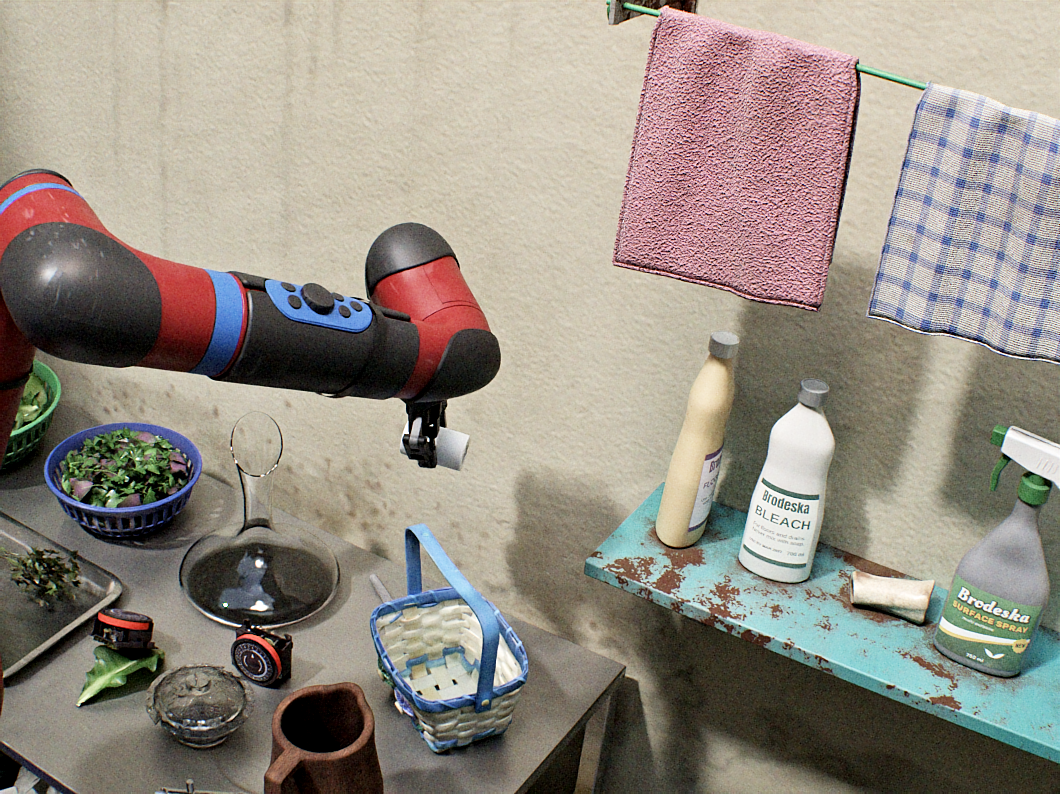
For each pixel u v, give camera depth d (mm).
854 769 1674
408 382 1244
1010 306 1172
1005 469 1410
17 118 2019
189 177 1868
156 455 1948
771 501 1453
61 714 1584
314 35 1659
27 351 1202
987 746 1555
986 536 1343
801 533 1455
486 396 1745
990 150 1135
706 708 1762
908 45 1286
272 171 1783
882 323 1423
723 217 1299
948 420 1425
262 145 1774
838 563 1531
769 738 1727
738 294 1317
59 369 2204
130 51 1834
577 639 1831
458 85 1580
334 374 1180
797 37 1344
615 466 1683
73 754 1529
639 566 1498
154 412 2110
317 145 1726
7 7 1936
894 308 1244
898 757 1631
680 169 1296
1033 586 1313
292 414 1944
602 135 1509
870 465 1497
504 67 1538
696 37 1230
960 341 1382
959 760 1585
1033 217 1128
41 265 1010
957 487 1449
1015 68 1237
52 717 1578
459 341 1268
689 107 1262
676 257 1344
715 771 1798
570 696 1714
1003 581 1323
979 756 1567
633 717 1836
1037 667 1388
